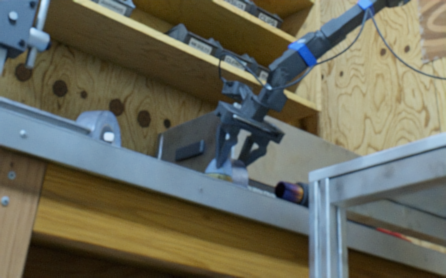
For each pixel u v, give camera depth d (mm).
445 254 1333
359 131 1899
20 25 1149
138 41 1578
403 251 1244
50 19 1513
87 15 1487
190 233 956
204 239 969
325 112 2035
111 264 1427
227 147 1191
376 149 1826
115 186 902
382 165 903
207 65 1664
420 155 858
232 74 1699
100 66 1661
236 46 1947
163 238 922
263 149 1224
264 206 1047
